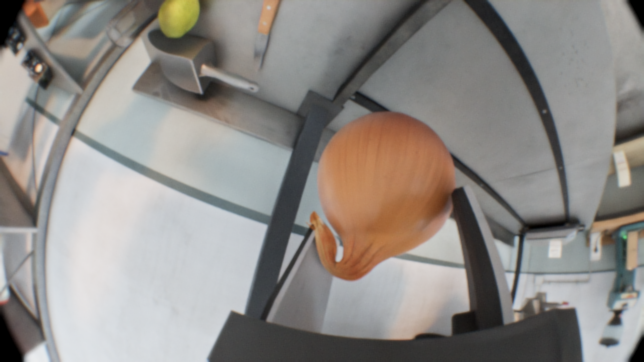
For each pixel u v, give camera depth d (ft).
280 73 1.100
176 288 0.999
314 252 0.305
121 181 0.946
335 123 1.495
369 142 0.267
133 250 0.912
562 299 2.158
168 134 1.151
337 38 0.783
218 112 1.264
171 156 1.144
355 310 1.474
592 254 1.454
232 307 1.130
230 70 1.134
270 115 1.416
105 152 0.895
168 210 1.084
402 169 0.242
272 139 1.393
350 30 0.723
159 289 0.940
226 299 1.128
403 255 1.755
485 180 1.553
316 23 0.722
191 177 1.187
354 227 0.274
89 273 0.666
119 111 0.971
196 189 1.190
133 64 1.034
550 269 2.988
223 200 1.255
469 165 1.434
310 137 1.245
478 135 1.069
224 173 1.287
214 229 1.197
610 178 1.510
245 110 1.346
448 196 0.255
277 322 0.201
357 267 0.256
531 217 1.932
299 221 1.439
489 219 2.495
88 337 0.444
